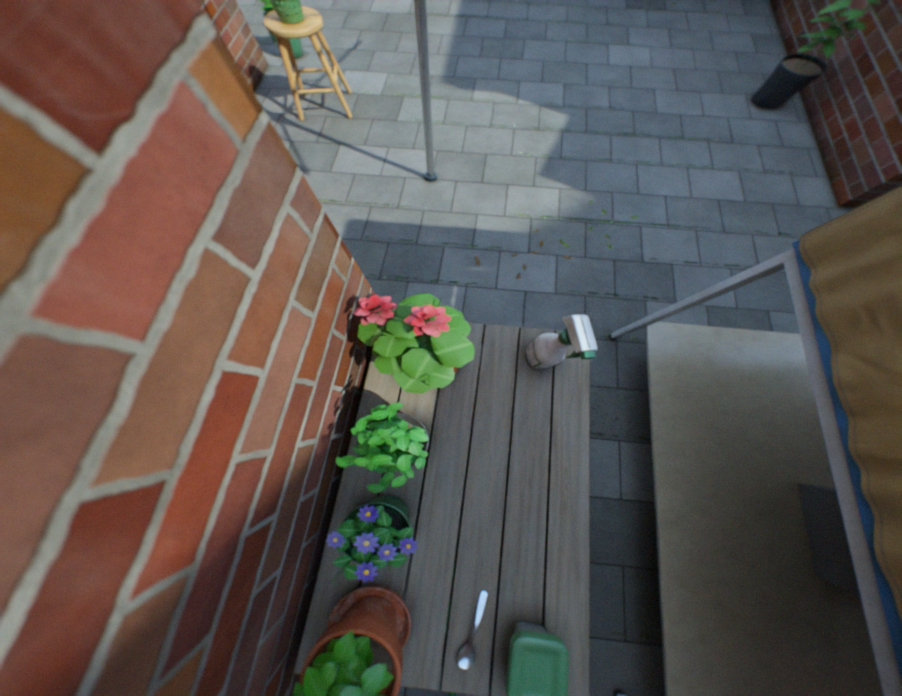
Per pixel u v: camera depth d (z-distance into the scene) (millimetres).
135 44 158
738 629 900
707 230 1642
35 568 150
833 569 904
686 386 1137
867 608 481
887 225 516
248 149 243
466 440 591
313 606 505
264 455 331
